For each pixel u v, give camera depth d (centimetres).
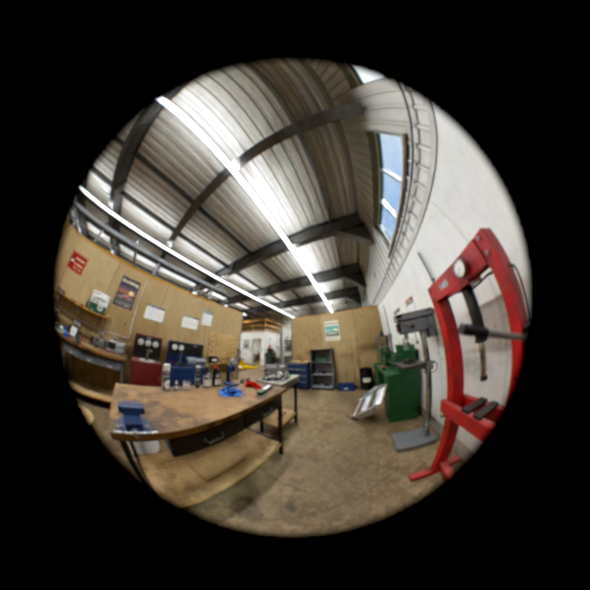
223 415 53.4
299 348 429.6
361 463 52.2
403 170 65.4
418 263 112.4
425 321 97.2
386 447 61.7
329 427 132.0
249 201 278.5
